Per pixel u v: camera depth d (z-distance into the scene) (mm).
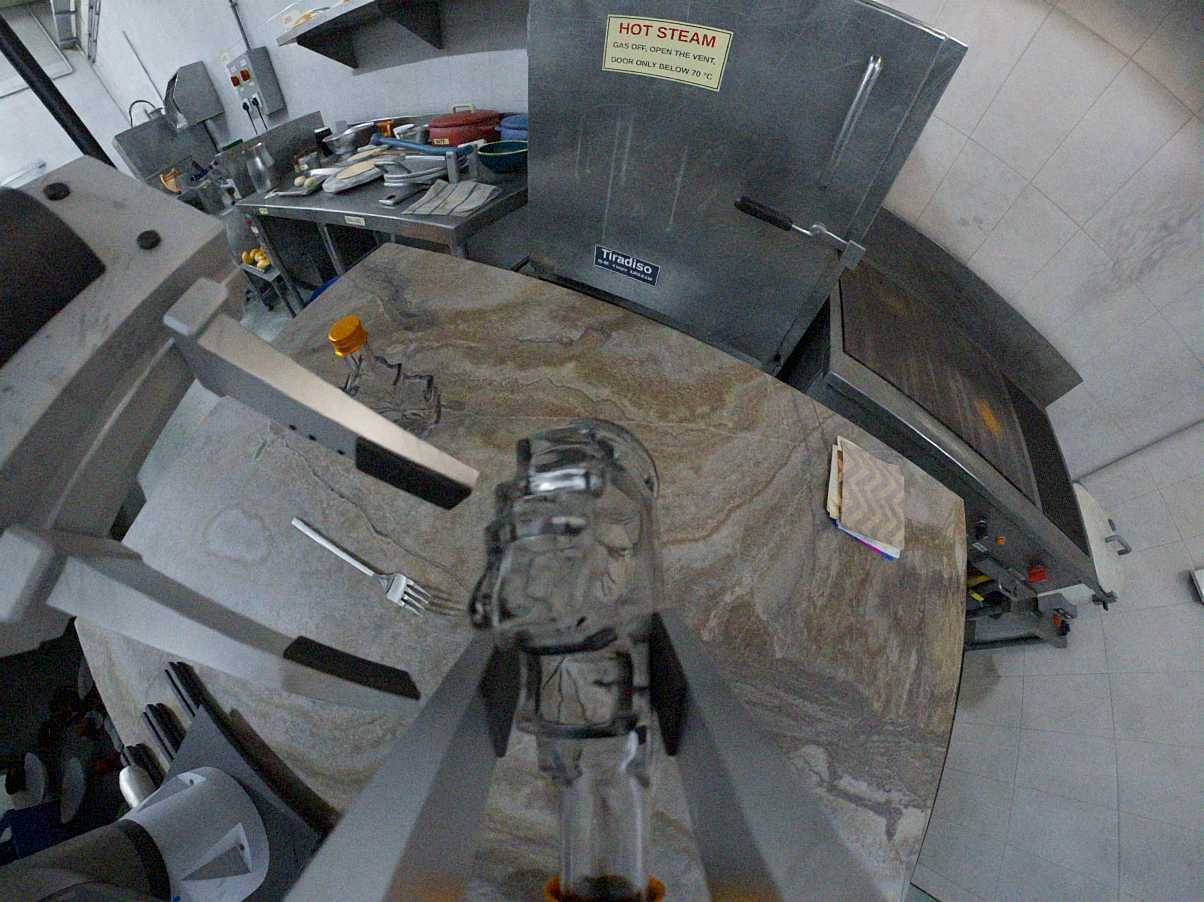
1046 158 253
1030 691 509
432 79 772
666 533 331
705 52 248
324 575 273
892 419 434
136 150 810
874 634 285
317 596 262
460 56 680
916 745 214
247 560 261
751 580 313
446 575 293
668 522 336
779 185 360
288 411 69
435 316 443
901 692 249
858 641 282
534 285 485
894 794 188
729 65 252
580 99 365
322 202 656
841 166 291
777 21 183
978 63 223
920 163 460
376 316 440
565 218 572
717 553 324
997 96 243
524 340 430
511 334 433
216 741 145
